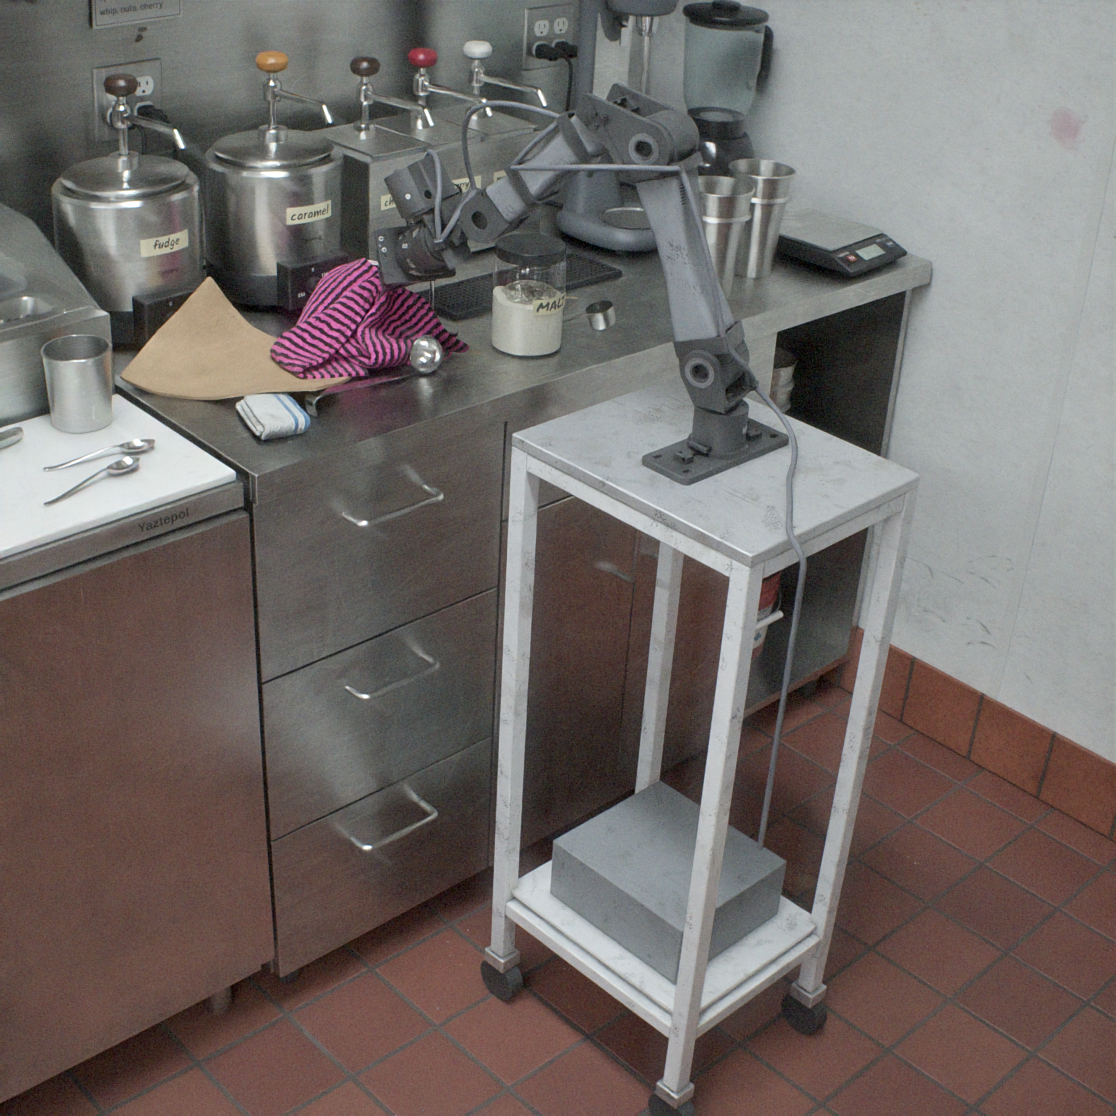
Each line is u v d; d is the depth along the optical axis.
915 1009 2.405
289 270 2.238
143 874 1.986
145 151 2.248
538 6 2.771
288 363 2.097
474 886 2.606
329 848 2.232
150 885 2.002
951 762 2.974
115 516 1.768
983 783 2.921
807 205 2.867
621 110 1.743
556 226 2.721
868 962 2.493
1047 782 2.855
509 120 2.563
